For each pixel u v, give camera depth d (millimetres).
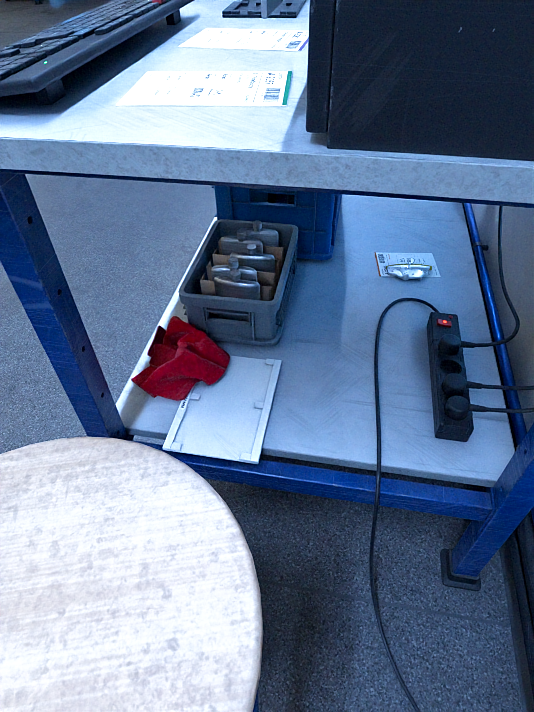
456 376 821
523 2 255
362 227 1305
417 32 274
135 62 508
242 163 339
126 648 315
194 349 922
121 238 1857
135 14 529
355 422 837
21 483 403
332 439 812
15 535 372
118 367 1359
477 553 833
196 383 903
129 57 524
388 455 787
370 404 865
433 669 824
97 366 708
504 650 842
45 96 406
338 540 992
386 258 1195
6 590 343
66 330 616
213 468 802
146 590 342
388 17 271
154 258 1753
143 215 1984
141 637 320
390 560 960
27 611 333
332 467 1116
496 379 902
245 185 430
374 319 1031
